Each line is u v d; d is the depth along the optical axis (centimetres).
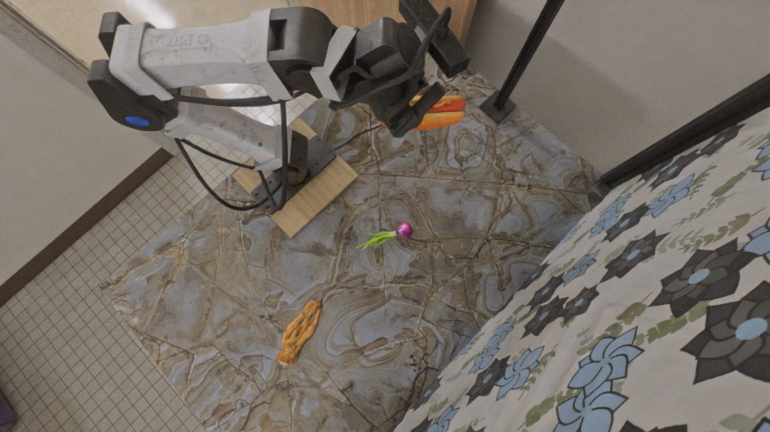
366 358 73.7
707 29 77.9
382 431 70.3
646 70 93.9
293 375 73.2
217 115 56.1
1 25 100.7
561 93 119.9
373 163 84.2
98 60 40.9
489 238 79.2
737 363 21.3
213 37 40.4
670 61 88.0
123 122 49.7
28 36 107.0
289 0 193.3
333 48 40.8
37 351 163.1
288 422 71.1
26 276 167.8
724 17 74.2
